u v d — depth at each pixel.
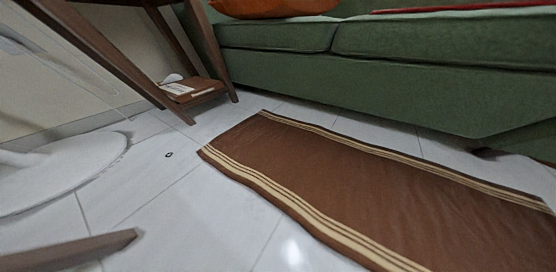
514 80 0.241
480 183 0.325
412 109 0.371
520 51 0.212
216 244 0.245
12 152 0.319
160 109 0.641
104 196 0.318
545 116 0.256
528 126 0.287
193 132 0.510
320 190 0.319
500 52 0.222
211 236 0.255
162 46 0.575
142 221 0.276
